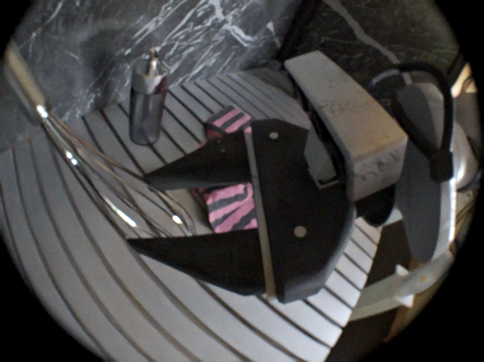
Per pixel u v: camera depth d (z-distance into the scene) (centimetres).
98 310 17.9
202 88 58.8
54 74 27.3
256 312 24.8
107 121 41.3
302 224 10.4
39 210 22.7
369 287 61.9
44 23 19.7
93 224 25.9
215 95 58.1
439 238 6.1
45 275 17.1
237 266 9.7
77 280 19.4
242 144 16.4
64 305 15.9
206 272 9.8
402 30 50.6
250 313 24.5
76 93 33.9
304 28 75.2
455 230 94.0
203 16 45.0
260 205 13.3
